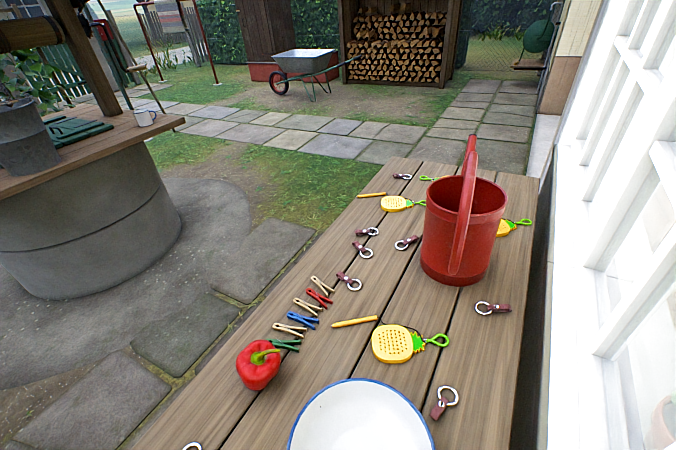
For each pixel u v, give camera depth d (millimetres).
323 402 526
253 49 6098
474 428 514
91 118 2152
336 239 929
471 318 678
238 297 1843
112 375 1518
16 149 1384
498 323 663
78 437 1307
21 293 2026
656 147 491
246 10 5712
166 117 2019
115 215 1860
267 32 5751
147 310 1824
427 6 4950
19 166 1426
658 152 480
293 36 6221
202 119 4701
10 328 1802
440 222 674
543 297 685
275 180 2973
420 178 1158
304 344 662
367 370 606
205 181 3069
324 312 723
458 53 5708
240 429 542
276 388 593
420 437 476
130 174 1903
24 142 1391
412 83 5152
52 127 1806
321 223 2366
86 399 1434
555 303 655
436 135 3492
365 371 605
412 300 729
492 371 585
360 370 607
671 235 384
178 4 5974
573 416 489
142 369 1532
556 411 497
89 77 1999
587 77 1087
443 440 504
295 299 748
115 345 1652
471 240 664
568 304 651
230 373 625
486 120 3718
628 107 710
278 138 3817
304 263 859
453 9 4334
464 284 745
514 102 4138
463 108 4114
